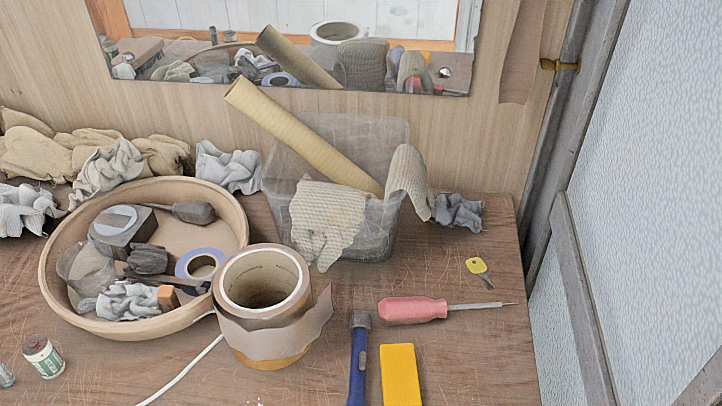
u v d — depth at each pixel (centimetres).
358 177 69.3
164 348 58.6
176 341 59.2
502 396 54.3
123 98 75.0
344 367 56.9
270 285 60.6
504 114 70.3
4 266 67.2
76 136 77.0
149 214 68.5
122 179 72.0
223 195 70.5
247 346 51.9
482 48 64.4
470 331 60.0
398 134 74.3
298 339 53.4
